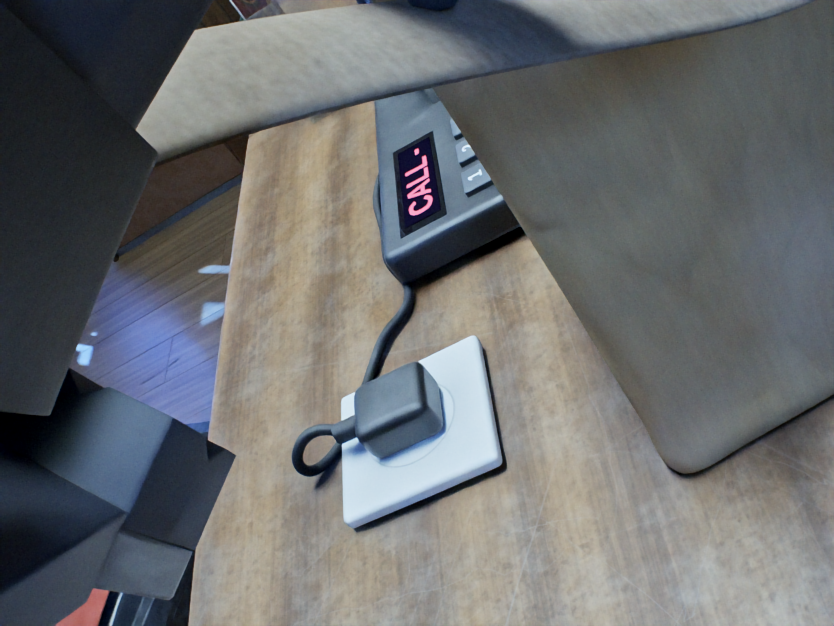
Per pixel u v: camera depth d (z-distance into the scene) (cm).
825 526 31.6
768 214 28.9
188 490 7.6
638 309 30.2
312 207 68.1
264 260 66.8
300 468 46.4
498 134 25.4
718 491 35.1
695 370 32.6
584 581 35.8
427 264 53.0
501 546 39.1
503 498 40.8
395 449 43.9
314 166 72.5
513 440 42.8
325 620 41.5
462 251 52.6
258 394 56.1
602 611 34.4
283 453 51.1
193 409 233.3
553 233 27.8
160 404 243.7
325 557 44.2
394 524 43.2
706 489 35.5
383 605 40.3
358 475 45.0
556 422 42.1
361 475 44.8
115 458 6.9
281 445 51.7
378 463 44.7
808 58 25.6
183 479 7.4
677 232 28.7
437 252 52.5
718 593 32.3
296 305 60.4
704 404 33.8
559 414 42.3
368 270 58.6
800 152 27.6
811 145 27.5
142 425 7.0
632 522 36.4
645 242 28.8
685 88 25.6
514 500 40.4
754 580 31.8
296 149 76.4
